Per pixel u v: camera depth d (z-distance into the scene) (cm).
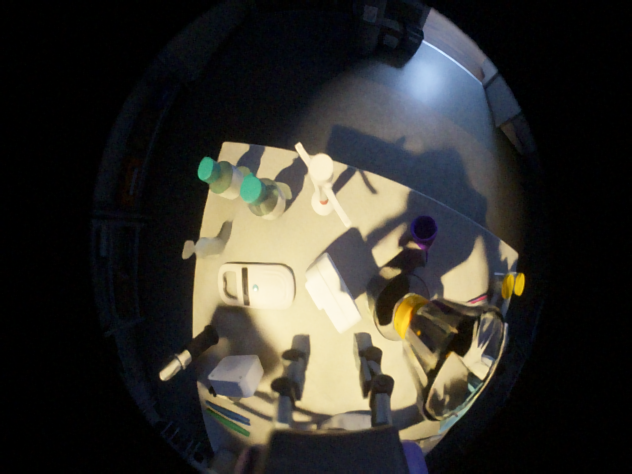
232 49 108.2
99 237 53.7
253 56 107.6
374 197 27.4
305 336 12.6
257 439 28.9
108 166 57.7
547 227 94.7
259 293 26.9
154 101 83.8
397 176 105.7
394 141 105.4
